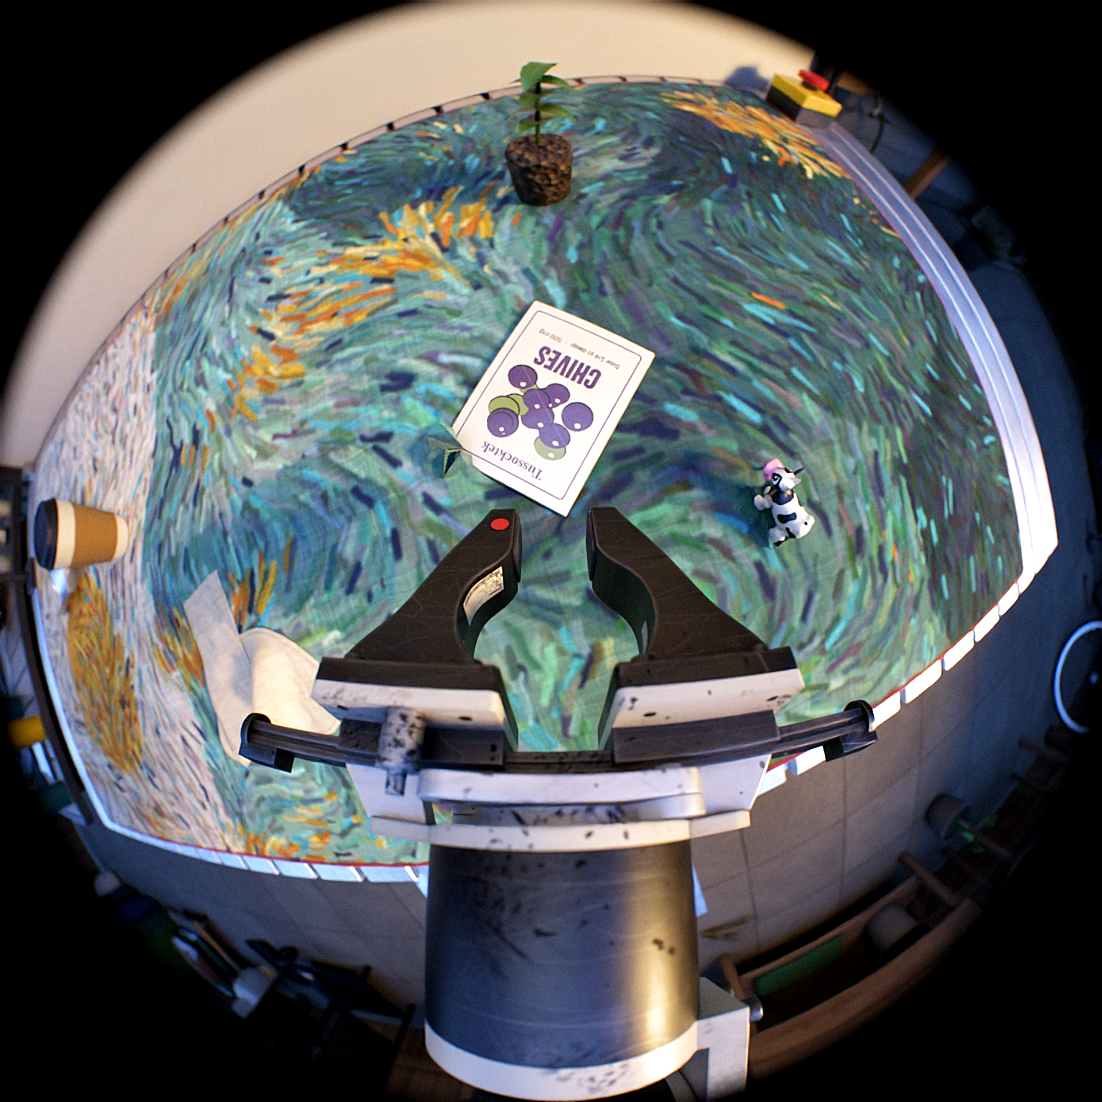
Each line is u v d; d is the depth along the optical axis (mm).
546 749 214
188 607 226
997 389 194
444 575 109
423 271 219
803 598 207
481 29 124
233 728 211
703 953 912
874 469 204
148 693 232
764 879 906
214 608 223
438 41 129
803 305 206
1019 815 615
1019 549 192
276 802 225
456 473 214
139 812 240
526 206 216
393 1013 865
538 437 211
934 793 865
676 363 211
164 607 230
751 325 208
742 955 902
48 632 253
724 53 152
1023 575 193
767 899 903
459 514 217
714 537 210
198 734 227
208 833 231
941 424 199
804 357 207
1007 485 193
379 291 220
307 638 220
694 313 210
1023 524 193
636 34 141
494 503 216
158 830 238
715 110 206
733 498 207
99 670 240
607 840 50
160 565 230
